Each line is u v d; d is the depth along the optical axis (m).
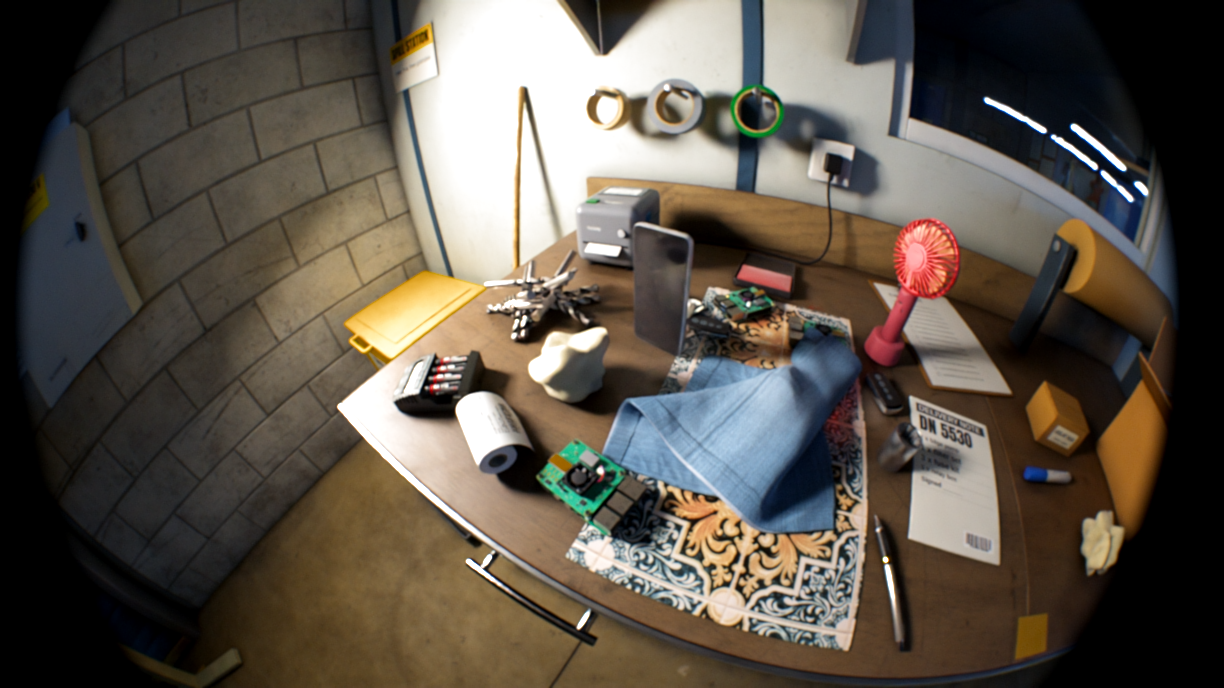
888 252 0.532
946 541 0.157
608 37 0.602
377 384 0.409
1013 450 0.188
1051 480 0.116
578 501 0.259
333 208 1.017
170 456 0.466
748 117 0.571
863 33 0.350
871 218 0.530
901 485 0.225
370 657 0.554
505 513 0.265
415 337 1.016
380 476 1.171
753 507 0.237
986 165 0.331
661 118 0.580
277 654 0.414
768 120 0.558
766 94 0.465
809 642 0.140
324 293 1.069
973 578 0.112
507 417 0.328
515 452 0.299
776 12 0.416
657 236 0.353
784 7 0.401
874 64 0.375
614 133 0.742
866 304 0.486
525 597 0.266
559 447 0.325
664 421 0.318
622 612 0.191
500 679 0.580
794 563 0.199
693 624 0.176
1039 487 0.128
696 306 0.501
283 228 0.854
